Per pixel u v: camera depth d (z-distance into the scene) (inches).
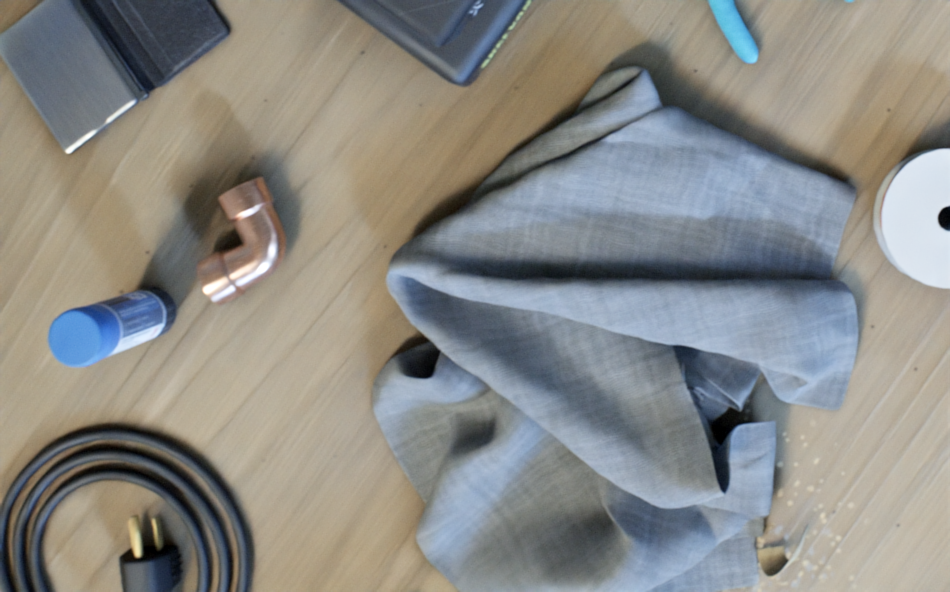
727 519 24.33
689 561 24.00
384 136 25.02
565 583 23.49
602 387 23.98
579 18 25.11
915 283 24.94
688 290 23.59
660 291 23.53
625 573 23.25
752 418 24.84
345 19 25.10
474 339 23.91
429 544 24.24
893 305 24.92
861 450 24.82
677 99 25.06
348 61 25.07
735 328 23.80
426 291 24.48
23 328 24.86
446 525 24.14
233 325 24.88
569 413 23.55
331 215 24.96
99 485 24.76
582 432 23.46
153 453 24.78
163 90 25.04
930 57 25.10
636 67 24.25
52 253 24.92
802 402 24.77
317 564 24.71
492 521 24.66
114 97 24.77
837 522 24.77
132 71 24.81
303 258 24.93
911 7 25.13
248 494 24.76
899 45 25.10
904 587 24.73
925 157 24.16
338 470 24.78
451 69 23.41
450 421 24.67
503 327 24.27
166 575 24.00
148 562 23.71
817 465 24.81
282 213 24.96
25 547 24.70
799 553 24.75
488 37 23.47
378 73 25.06
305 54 25.07
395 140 25.01
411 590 24.70
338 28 25.09
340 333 24.88
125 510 24.74
